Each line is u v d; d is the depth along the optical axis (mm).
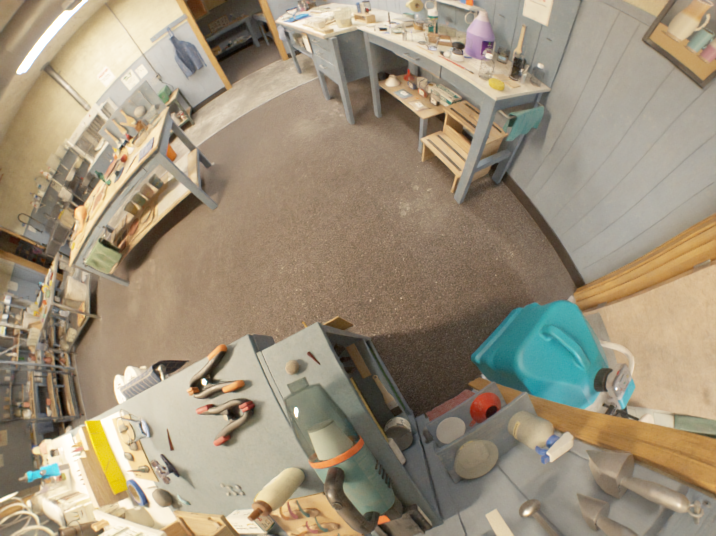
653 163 370
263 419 373
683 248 303
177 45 1423
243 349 420
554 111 802
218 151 2097
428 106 1423
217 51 2953
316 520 271
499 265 1392
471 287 1377
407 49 956
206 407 366
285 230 1652
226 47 2959
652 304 524
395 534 243
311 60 2541
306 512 282
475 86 783
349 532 266
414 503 288
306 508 292
